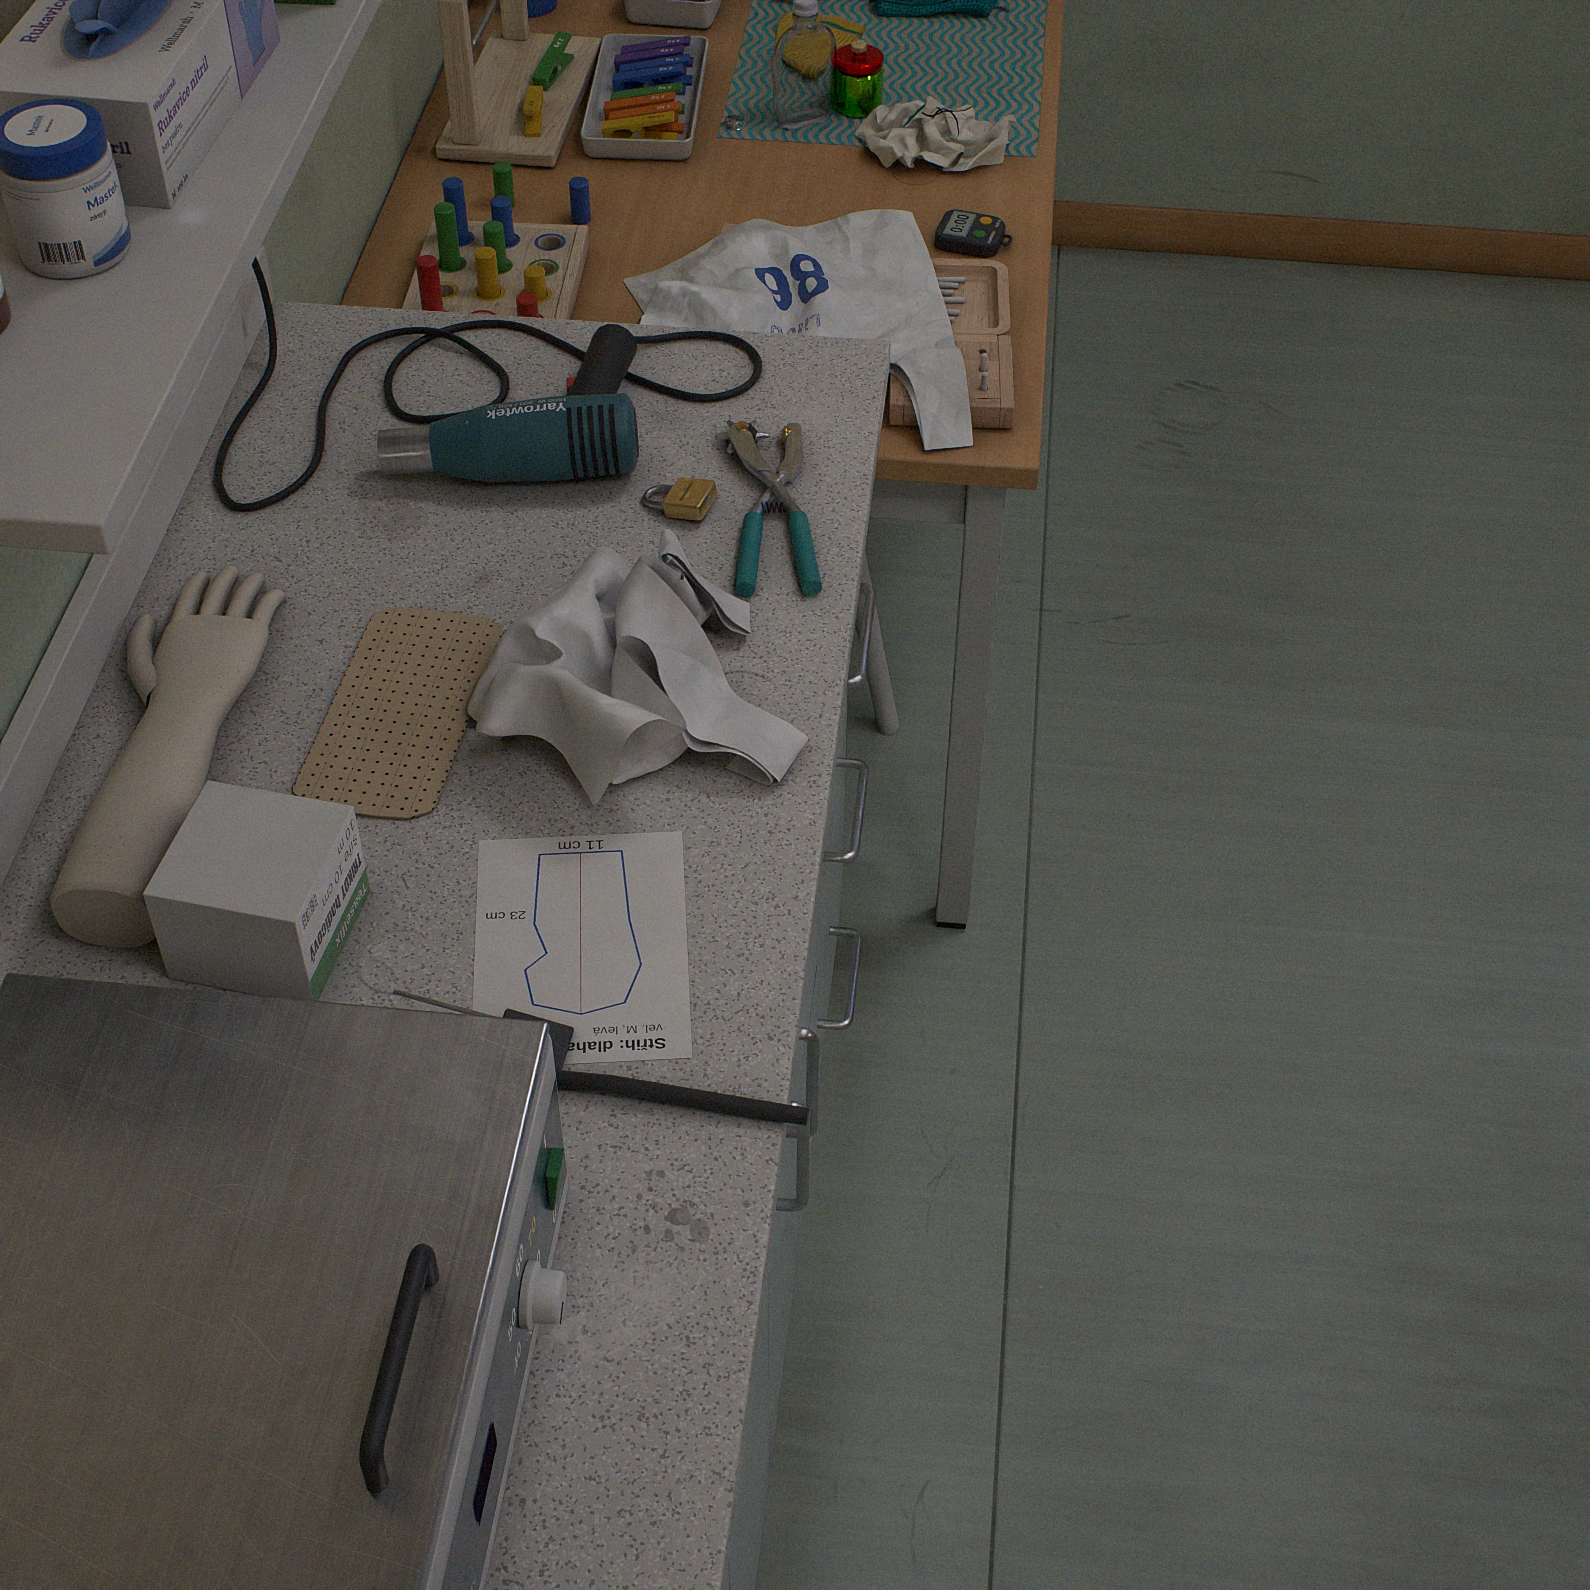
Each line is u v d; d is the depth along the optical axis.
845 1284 2.467
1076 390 3.585
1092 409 3.551
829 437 2.032
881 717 3.032
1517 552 3.317
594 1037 1.566
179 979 1.598
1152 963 2.779
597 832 1.699
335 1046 1.340
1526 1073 2.664
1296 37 3.564
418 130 2.703
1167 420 3.532
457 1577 1.192
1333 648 3.172
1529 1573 2.239
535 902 1.651
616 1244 1.452
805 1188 1.777
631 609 1.751
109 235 1.378
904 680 3.125
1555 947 2.798
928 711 3.083
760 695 1.802
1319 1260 2.488
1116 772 3.004
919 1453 2.329
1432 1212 2.531
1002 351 2.344
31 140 1.334
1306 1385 2.383
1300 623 3.208
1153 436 3.504
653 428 2.040
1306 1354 2.408
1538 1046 2.692
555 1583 1.295
